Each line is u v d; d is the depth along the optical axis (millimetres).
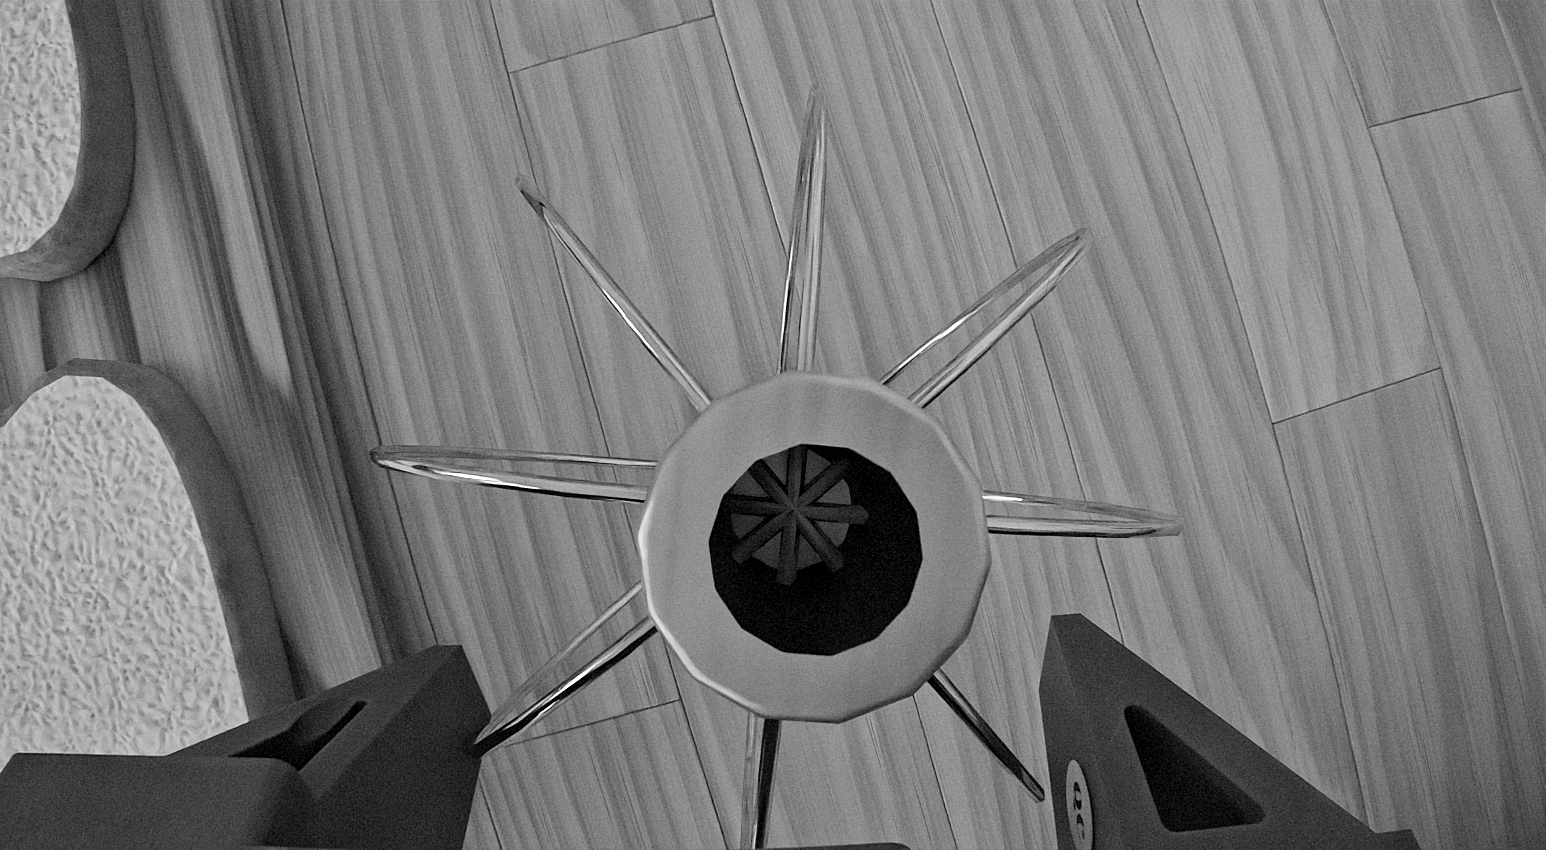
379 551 184
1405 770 188
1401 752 188
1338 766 188
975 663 187
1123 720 109
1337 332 192
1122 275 191
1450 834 188
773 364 188
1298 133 194
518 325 187
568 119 189
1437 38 196
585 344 187
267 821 77
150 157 172
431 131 188
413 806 107
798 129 190
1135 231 192
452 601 184
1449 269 194
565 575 185
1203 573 189
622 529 186
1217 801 104
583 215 188
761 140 190
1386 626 190
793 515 90
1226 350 191
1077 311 190
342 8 189
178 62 173
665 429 187
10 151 159
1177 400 190
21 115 159
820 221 98
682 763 184
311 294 186
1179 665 188
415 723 110
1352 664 189
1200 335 191
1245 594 189
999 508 188
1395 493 191
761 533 90
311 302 186
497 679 184
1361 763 188
